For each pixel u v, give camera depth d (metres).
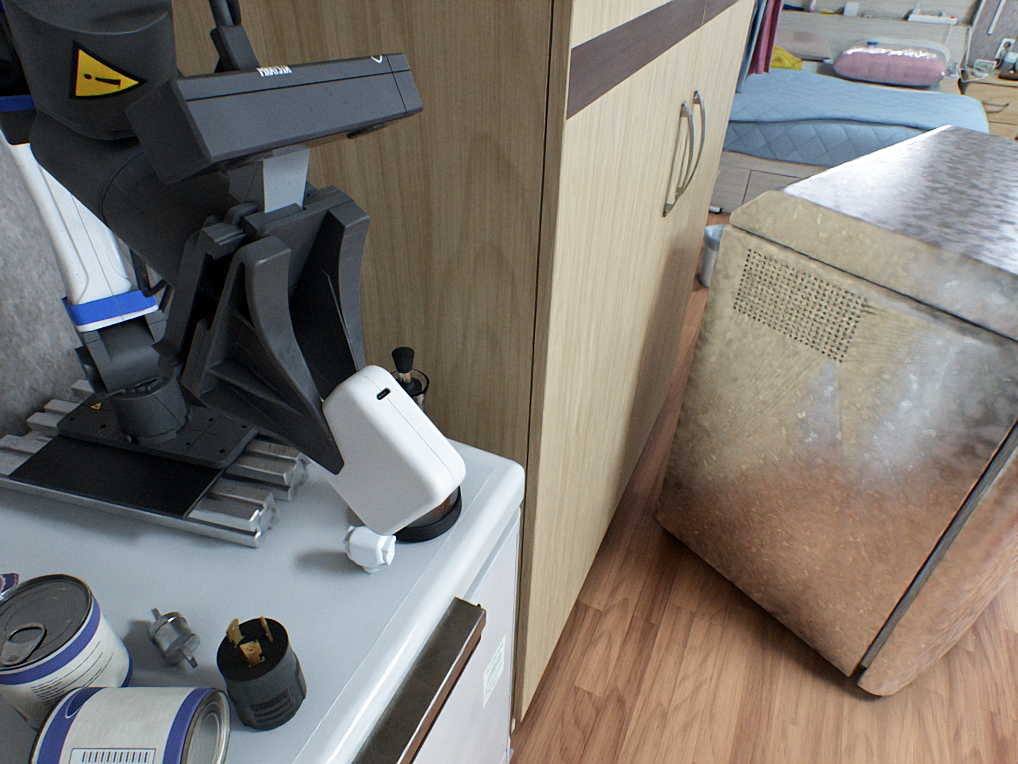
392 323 0.832
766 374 1.294
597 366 1.020
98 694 0.449
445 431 0.904
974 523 1.076
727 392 1.391
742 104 3.244
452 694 0.714
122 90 0.260
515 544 0.785
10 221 0.739
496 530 0.695
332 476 0.339
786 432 1.308
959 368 1.006
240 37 0.235
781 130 3.213
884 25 4.353
